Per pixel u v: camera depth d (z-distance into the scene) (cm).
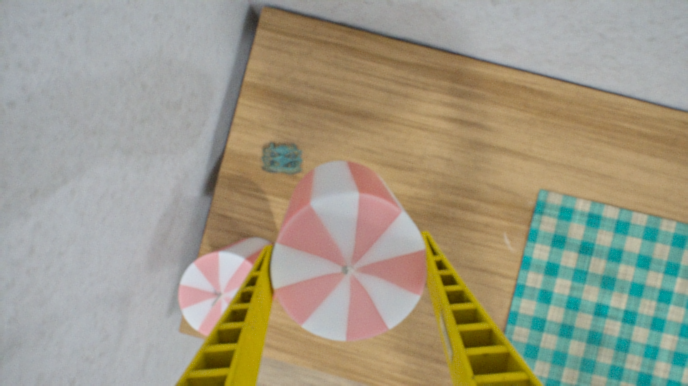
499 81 43.8
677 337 43.1
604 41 33.9
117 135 29.4
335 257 19.0
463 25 37.8
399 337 44.3
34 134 22.4
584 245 43.3
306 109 44.5
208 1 37.2
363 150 44.3
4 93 20.0
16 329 24.8
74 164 26.0
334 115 44.4
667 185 43.2
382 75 44.2
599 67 39.0
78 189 26.9
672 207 43.2
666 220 43.0
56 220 25.7
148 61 30.7
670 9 27.4
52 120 23.3
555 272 43.5
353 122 44.3
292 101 44.5
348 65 44.3
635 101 43.3
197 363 14.3
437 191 44.0
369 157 44.3
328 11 42.8
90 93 25.7
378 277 19.3
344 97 44.3
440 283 16.8
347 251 18.9
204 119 42.8
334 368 44.5
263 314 17.8
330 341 44.5
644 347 43.2
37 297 25.8
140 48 29.4
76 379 32.3
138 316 39.8
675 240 43.0
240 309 16.6
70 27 22.9
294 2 42.8
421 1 35.3
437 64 44.0
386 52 44.2
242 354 14.5
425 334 44.2
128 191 32.6
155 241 39.2
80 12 23.3
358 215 18.6
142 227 36.2
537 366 43.6
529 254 43.5
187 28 34.9
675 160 43.2
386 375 44.3
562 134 43.6
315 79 44.4
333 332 19.7
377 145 44.2
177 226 43.1
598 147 43.5
